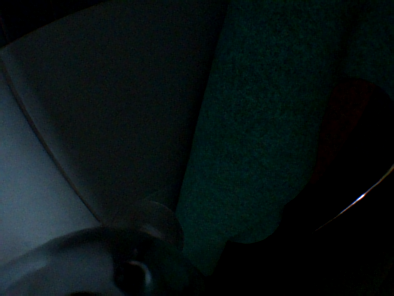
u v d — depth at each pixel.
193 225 0.366
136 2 0.149
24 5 0.101
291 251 1.198
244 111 0.190
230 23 0.158
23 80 0.135
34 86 0.144
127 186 0.316
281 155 0.208
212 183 0.272
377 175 0.748
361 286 0.305
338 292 0.364
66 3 0.119
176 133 0.298
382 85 0.175
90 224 0.329
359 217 0.670
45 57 0.136
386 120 0.650
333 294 0.375
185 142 0.325
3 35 0.104
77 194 0.263
